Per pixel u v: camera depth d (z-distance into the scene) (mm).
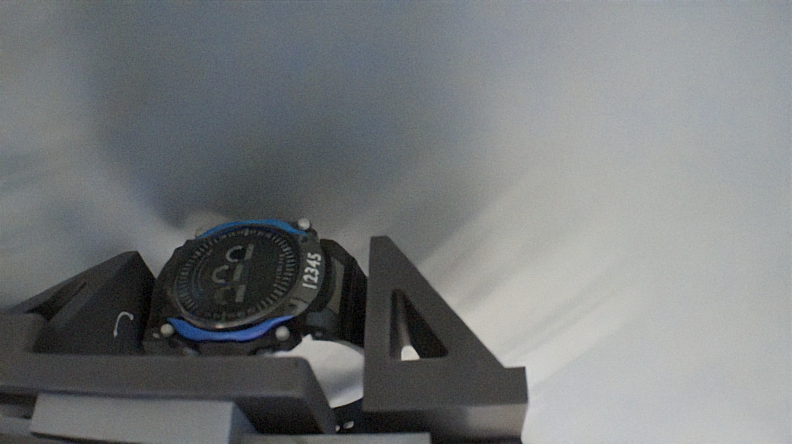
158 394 94
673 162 149
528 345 187
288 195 159
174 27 133
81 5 129
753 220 158
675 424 212
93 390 95
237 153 152
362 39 134
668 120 142
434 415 117
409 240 166
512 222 161
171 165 154
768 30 126
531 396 202
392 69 138
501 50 134
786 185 150
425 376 119
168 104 144
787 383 200
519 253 167
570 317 180
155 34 134
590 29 130
